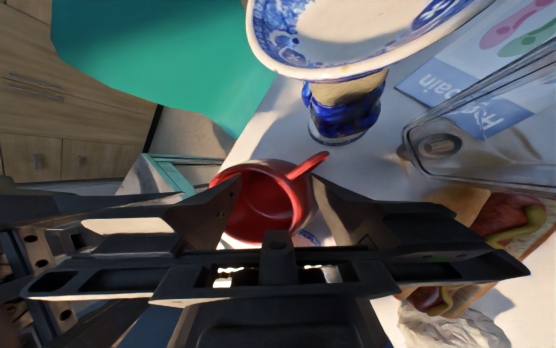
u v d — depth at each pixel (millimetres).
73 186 1200
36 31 668
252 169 116
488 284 96
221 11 336
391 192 146
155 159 380
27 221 71
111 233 53
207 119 1144
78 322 78
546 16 95
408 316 141
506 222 87
